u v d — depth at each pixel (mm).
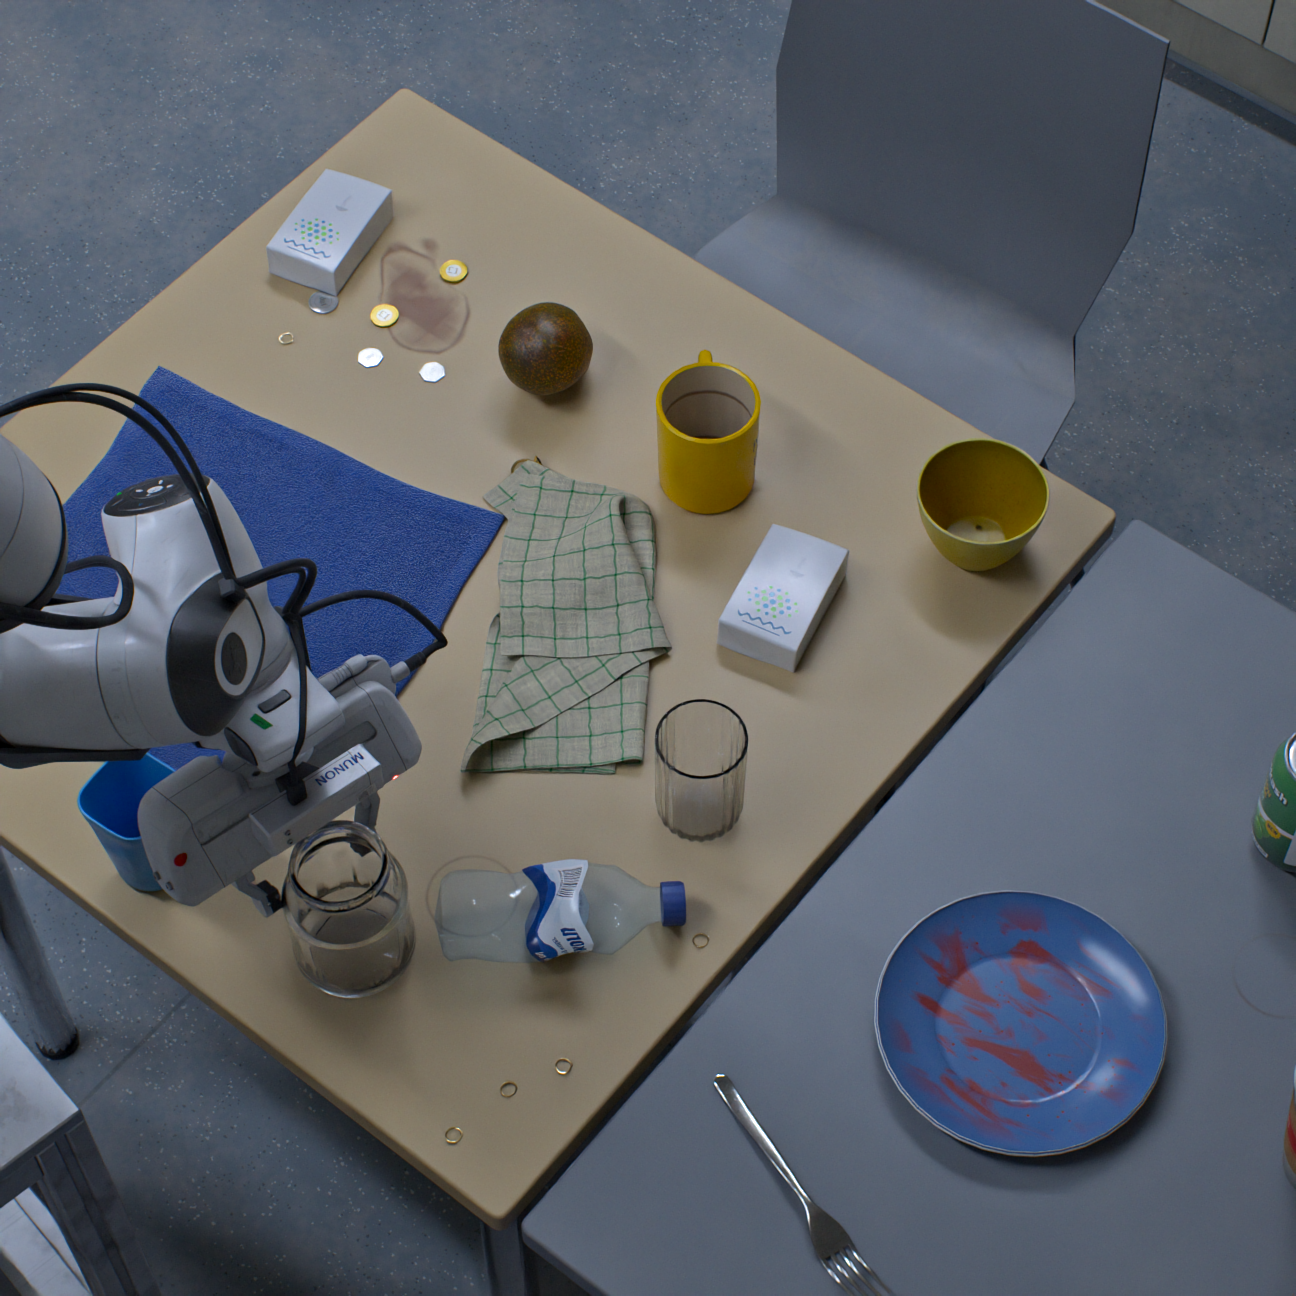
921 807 1987
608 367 2216
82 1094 2654
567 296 2258
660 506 2138
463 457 2165
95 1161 1893
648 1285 1788
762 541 2081
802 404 2194
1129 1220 1812
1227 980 1909
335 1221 2582
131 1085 2660
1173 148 3345
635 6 3484
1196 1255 1798
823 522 2129
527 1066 1874
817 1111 1855
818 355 2222
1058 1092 1856
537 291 2261
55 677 1652
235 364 2218
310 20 3471
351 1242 2570
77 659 1649
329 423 2184
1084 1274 1791
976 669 2053
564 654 2053
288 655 1774
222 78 3415
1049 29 2390
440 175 2333
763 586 2056
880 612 2082
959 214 2574
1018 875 1956
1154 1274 1791
